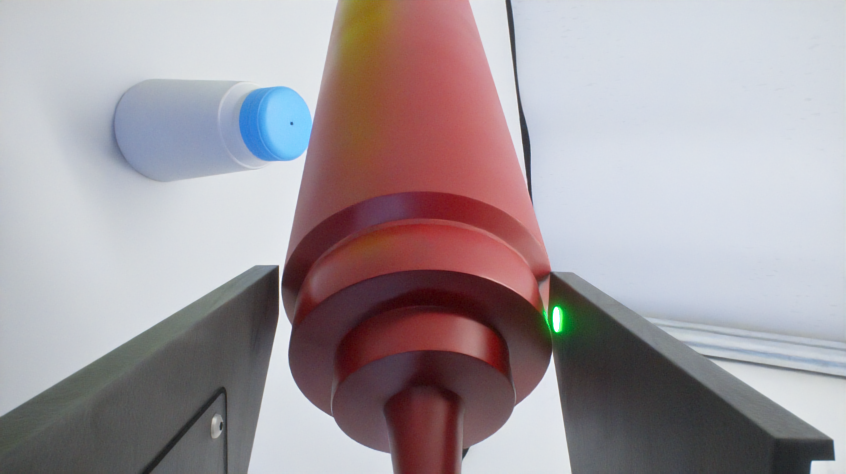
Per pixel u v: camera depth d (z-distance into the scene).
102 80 0.325
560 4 0.736
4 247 0.290
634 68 0.718
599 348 0.084
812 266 0.719
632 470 0.071
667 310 0.852
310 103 0.464
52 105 0.304
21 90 0.292
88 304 0.327
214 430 0.077
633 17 0.700
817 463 0.623
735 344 0.764
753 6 0.635
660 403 0.063
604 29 0.721
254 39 0.413
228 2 0.393
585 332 0.091
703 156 0.733
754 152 0.703
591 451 0.087
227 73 0.396
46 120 0.302
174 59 0.362
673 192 0.762
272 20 0.426
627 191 0.793
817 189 0.677
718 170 0.727
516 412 0.779
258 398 0.100
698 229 0.766
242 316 0.090
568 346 0.101
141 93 0.328
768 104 0.669
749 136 0.699
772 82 0.654
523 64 0.787
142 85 0.335
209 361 0.075
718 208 0.741
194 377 0.070
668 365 0.062
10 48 0.287
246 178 0.415
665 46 0.691
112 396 0.051
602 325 0.083
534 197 0.868
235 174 0.407
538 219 0.880
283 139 0.297
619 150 0.786
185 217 0.375
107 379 0.051
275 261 0.443
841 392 0.697
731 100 0.685
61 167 0.310
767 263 0.744
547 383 0.806
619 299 0.884
